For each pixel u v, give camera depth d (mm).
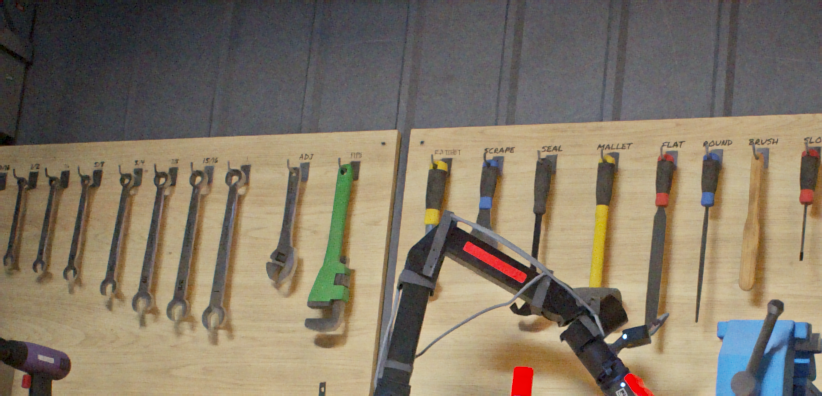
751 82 3219
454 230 2960
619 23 3328
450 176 3370
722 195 3153
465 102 3437
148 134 3711
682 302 3139
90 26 3832
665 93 3279
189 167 3605
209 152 3594
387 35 3537
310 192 3482
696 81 3261
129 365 3560
